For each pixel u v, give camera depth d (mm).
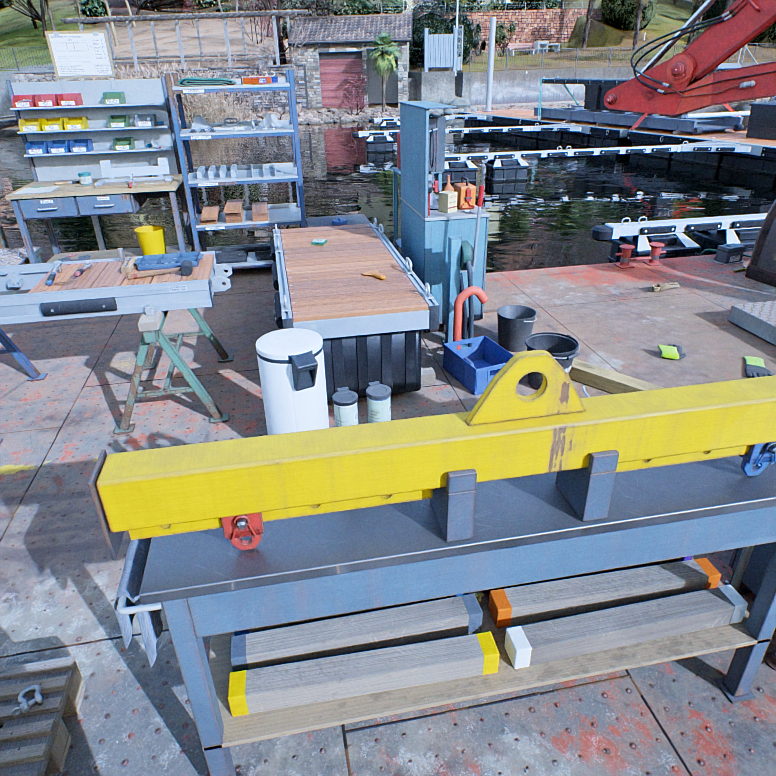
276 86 4844
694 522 1398
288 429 2799
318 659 1568
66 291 2954
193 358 4003
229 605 1250
